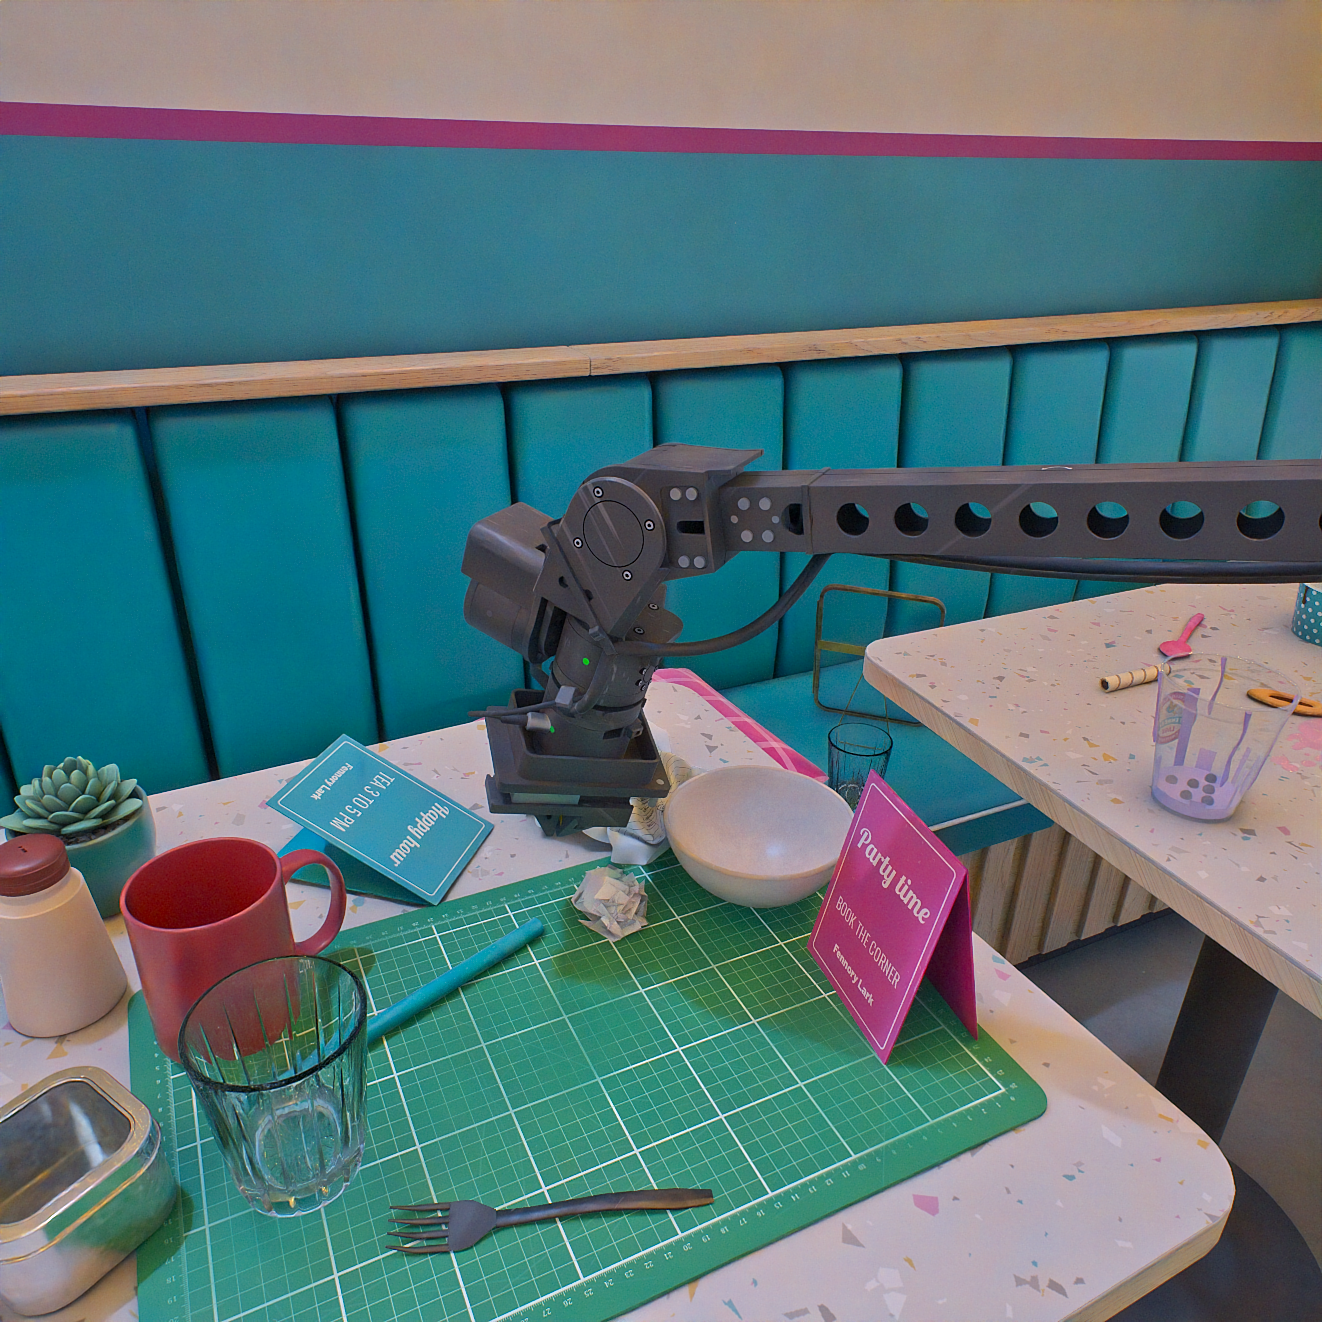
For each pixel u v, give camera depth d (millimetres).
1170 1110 566
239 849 600
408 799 759
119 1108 486
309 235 1227
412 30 1186
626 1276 473
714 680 1621
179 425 1174
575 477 1399
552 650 600
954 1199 515
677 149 1372
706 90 1356
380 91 1197
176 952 533
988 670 1035
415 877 703
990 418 1675
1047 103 1586
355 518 1309
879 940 596
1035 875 1507
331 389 1214
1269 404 1969
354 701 1368
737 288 1492
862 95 1452
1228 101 1735
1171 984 1699
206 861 601
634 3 1275
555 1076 571
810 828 731
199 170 1154
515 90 1258
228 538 1234
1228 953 1047
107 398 1119
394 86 1201
